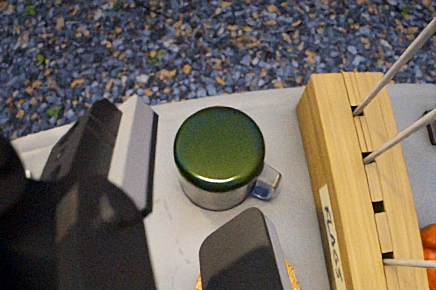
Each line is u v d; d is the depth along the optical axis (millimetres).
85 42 1109
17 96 1079
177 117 438
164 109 434
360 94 379
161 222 436
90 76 1118
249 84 1191
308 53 1212
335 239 407
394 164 384
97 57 1111
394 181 384
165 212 436
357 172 378
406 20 1267
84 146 58
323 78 373
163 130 434
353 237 378
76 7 1102
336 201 382
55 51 1096
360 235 379
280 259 100
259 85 1195
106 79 1123
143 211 59
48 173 61
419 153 479
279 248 104
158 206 435
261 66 1198
